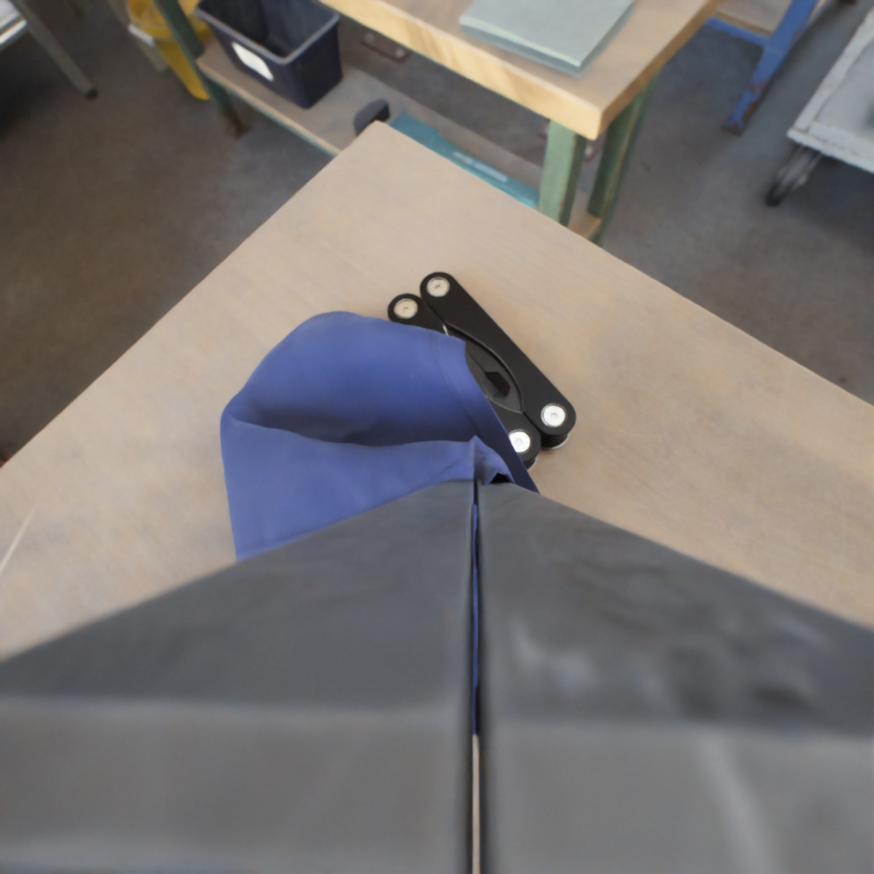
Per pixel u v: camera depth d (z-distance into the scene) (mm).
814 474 152
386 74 1332
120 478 176
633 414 164
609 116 514
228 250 1198
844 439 154
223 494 170
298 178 1247
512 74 527
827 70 1177
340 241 199
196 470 174
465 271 188
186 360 189
